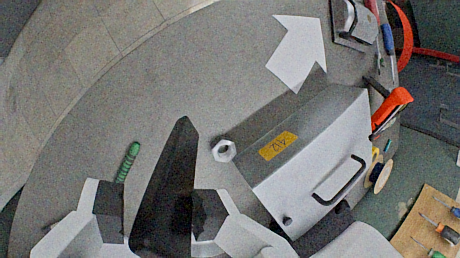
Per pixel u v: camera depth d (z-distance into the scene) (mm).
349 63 271
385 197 421
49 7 400
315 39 229
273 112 242
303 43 224
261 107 233
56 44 546
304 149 181
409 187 375
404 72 859
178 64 180
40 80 554
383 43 301
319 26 224
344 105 199
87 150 165
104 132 169
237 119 227
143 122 185
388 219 358
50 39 506
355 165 240
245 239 54
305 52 230
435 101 513
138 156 194
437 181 294
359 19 193
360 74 291
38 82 548
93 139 165
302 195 207
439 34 501
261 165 197
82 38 628
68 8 495
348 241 50
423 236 220
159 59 171
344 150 213
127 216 210
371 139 222
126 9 686
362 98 198
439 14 390
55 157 144
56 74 611
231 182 254
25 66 443
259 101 230
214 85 203
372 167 431
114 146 179
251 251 54
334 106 210
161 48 167
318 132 188
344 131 200
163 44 167
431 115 494
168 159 69
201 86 198
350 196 428
